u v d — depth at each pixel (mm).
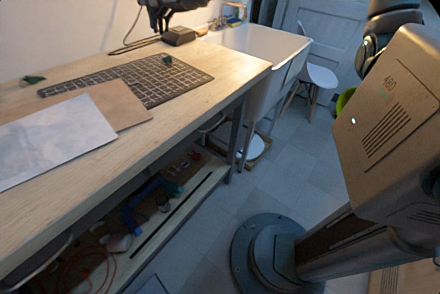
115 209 967
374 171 285
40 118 436
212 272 1009
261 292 921
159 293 934
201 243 1105
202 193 1055
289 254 944
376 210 281
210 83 593
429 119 215
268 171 1482
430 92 220
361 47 404
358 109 360
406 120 245
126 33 759
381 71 318
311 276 785
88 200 323
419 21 338
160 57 701
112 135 410
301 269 841
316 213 1264
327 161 1583
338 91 2137
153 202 1004
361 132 335
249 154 1514
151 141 412
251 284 942
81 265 795
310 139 1756
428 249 404
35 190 321
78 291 736
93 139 398
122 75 597
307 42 1102
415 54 253
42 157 363
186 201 1018
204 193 1055
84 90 522
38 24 546
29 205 303
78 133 407
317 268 722
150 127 442
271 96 983
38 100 482
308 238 841
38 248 290
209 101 526
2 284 305
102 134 410
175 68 646
